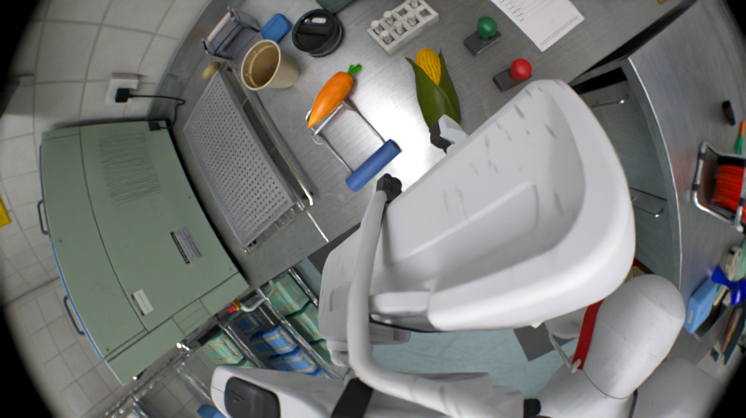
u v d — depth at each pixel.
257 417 0.053
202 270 0.451
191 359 0.860
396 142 0.394
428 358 1.576
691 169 0.216
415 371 1.644
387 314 0.084
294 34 0.343
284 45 0.400
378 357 1.692
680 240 0.254
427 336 1.525
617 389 0.102
